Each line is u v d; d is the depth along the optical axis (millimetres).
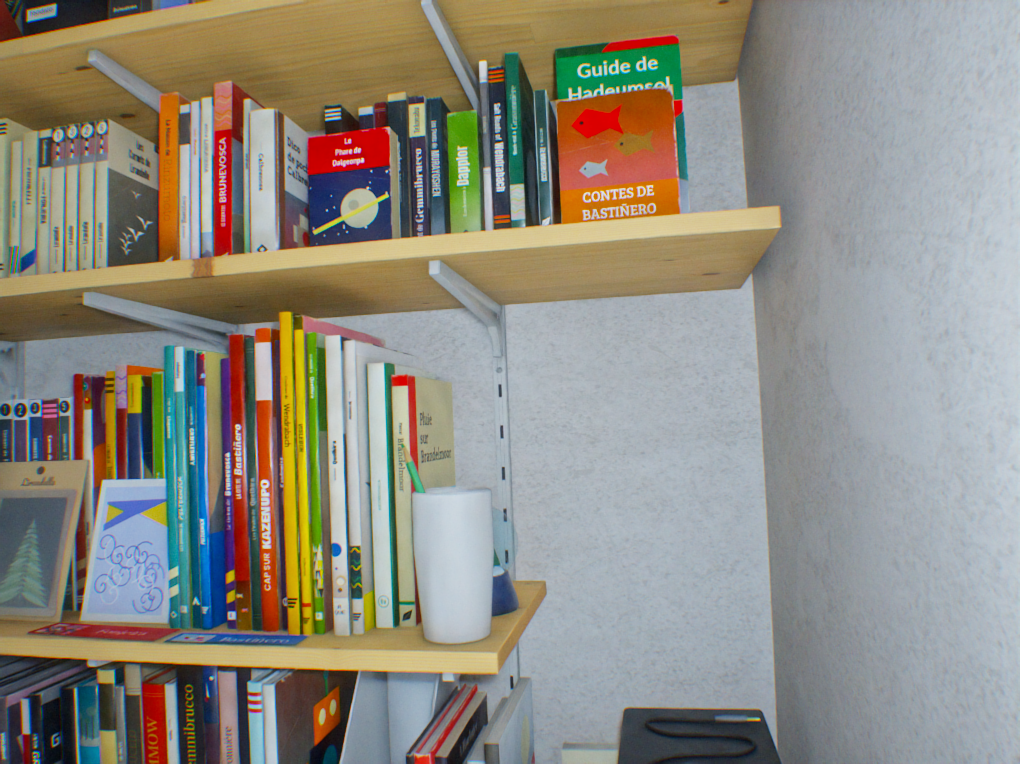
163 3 728
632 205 663
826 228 509
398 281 750
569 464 912
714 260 709
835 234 485
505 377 920
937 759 337
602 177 671
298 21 718
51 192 795
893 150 362
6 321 876
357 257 658
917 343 345
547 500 915
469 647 633
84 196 786
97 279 706
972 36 265
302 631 691
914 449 357
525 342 931
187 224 761
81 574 810
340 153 746
